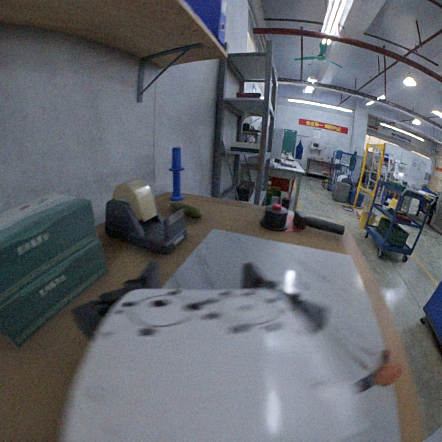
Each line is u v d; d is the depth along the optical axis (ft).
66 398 0.302
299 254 1.329
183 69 2.259
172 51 1.375
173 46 1.285
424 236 7.735
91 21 0.604
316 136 21.796
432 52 3.113
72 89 0.940
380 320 0.701
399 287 4.085
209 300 0.289
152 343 0.174
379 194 16.936
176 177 2.218
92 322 0.250
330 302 0.876
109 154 1.563
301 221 1.686
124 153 1.755
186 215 1.775
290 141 22.046
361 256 1.306
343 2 2.465
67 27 0.547
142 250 1.261
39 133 0.820
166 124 2.321
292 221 1.898
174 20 0.850
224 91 3.601
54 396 0.284
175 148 2.064
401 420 0.199
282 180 11.456
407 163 15.687
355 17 3.707
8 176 0.666
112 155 1.603
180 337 0.189
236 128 5.629
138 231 1.242
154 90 1.877
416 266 4.979
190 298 0.299
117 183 1.762
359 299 0.869
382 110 16.371
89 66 0.979
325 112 20.061
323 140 21.670
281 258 1.276
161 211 1.951
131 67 1.411
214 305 0.277
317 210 10.381
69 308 0.685
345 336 0.659
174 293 0.314
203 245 1.384
